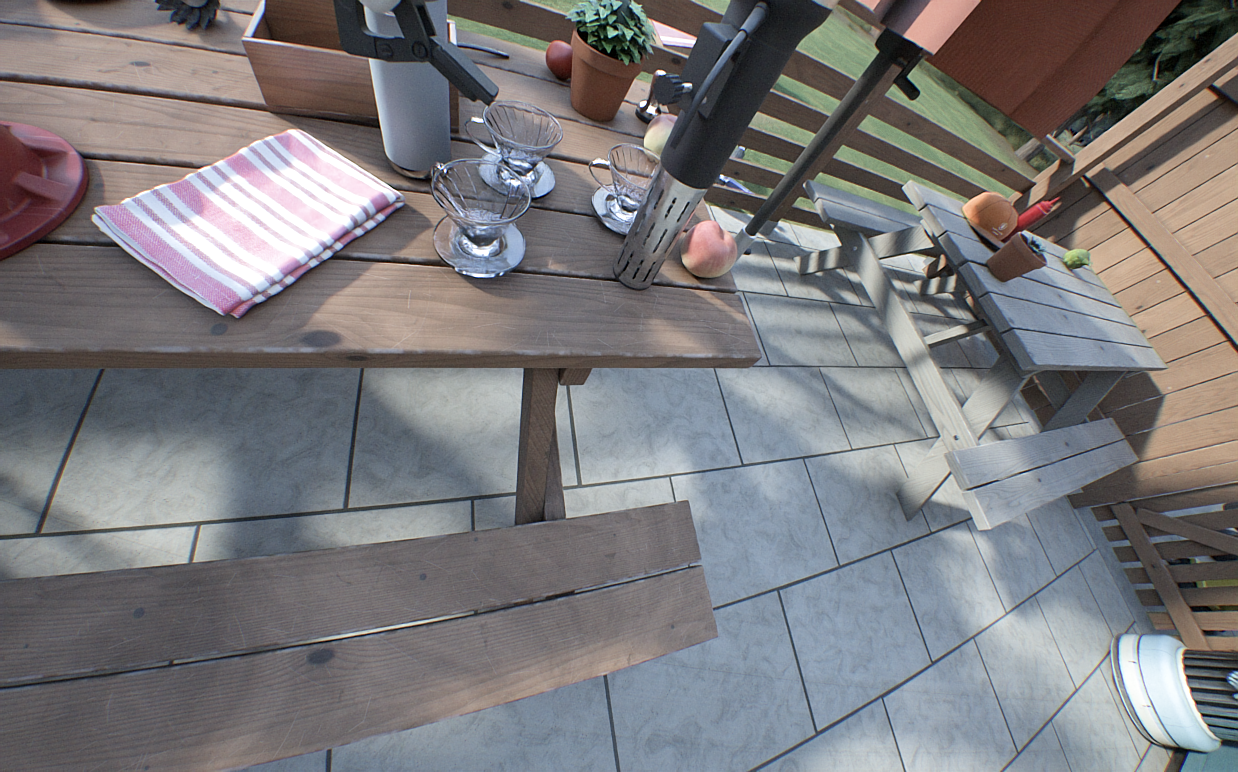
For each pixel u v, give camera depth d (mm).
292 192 385
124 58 394
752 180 1803
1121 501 1913
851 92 892
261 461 853
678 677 967
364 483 917
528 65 693
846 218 1609
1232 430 1536
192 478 786
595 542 642
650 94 703
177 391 845
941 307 2577
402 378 1068
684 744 898
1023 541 1748
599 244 531
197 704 385
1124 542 2141
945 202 1280
